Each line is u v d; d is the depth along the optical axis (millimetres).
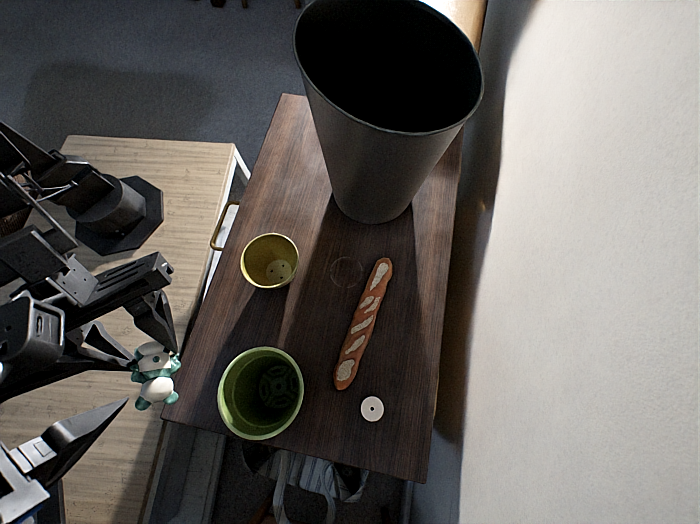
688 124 243
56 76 1535
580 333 318
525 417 387
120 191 659
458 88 401
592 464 272
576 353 319
